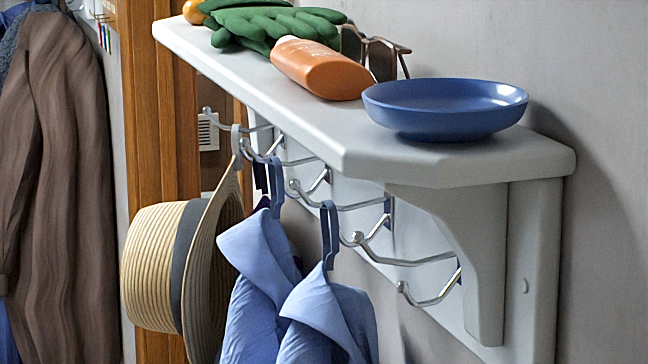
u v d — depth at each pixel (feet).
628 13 2.568
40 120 9.038
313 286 3.689
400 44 3.759
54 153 9.100
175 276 4.559
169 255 4.590
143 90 8.221
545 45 2.912
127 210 8.966
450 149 2.788
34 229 9.169
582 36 2.750
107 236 9.397
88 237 9.353
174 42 4.410
